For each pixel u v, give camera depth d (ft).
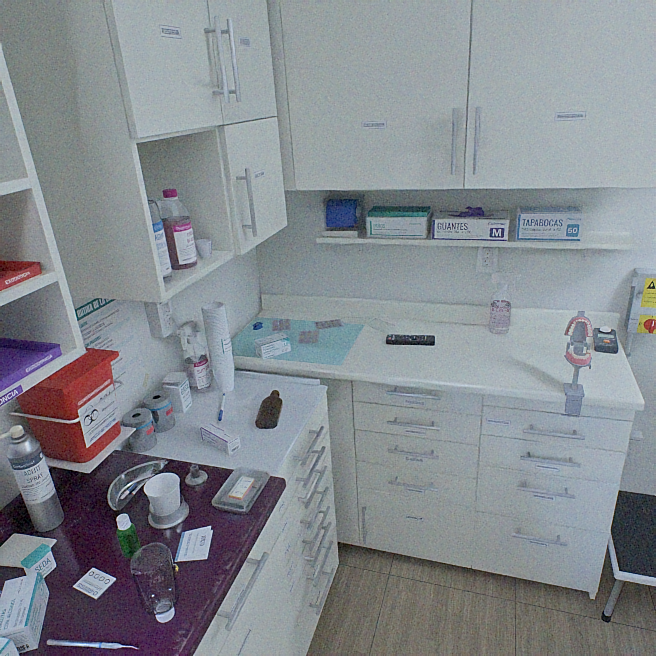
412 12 4.445
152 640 2.756
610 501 5.414
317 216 6.556
